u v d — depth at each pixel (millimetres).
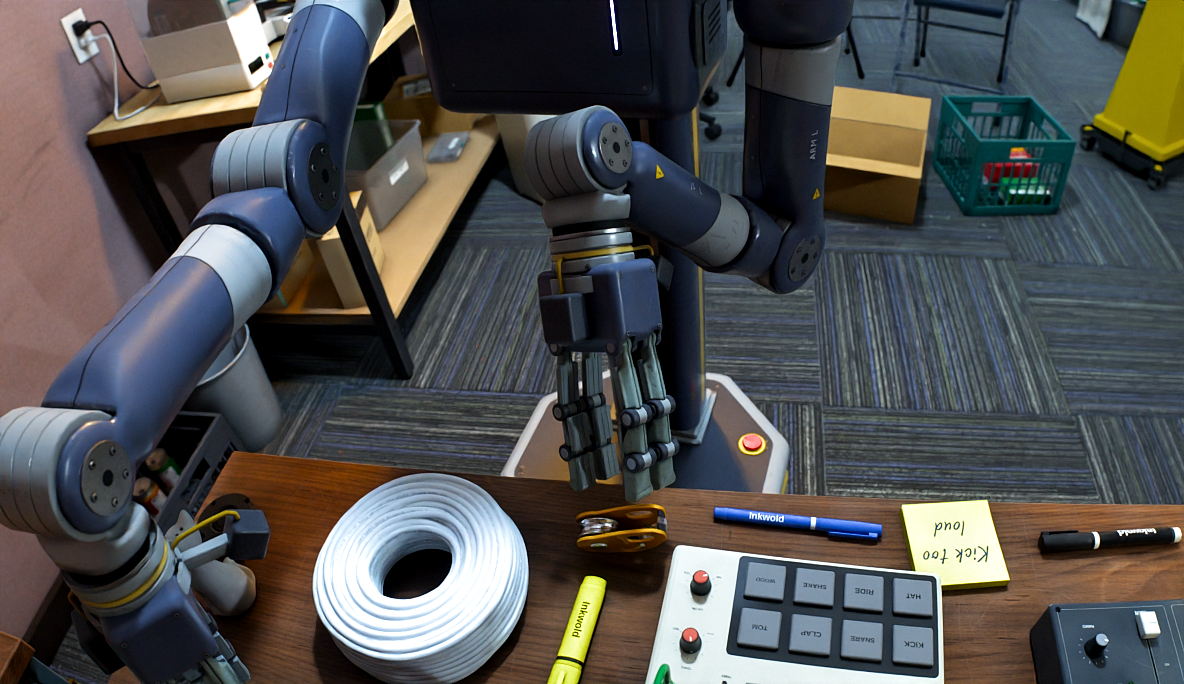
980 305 1833
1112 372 1606
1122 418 1502
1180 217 2033
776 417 1643
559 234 534
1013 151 2210
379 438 1736
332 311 1808
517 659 535
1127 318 1732
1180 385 1543
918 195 2236
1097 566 520
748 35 629
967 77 2882
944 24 2736
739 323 1885
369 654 493
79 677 1314
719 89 2955
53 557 335
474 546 549
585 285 524
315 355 1993
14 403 1289
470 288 2128
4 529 1256
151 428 359
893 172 1925
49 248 1362
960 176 2123
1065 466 1437
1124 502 1347
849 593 495
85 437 311
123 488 334
